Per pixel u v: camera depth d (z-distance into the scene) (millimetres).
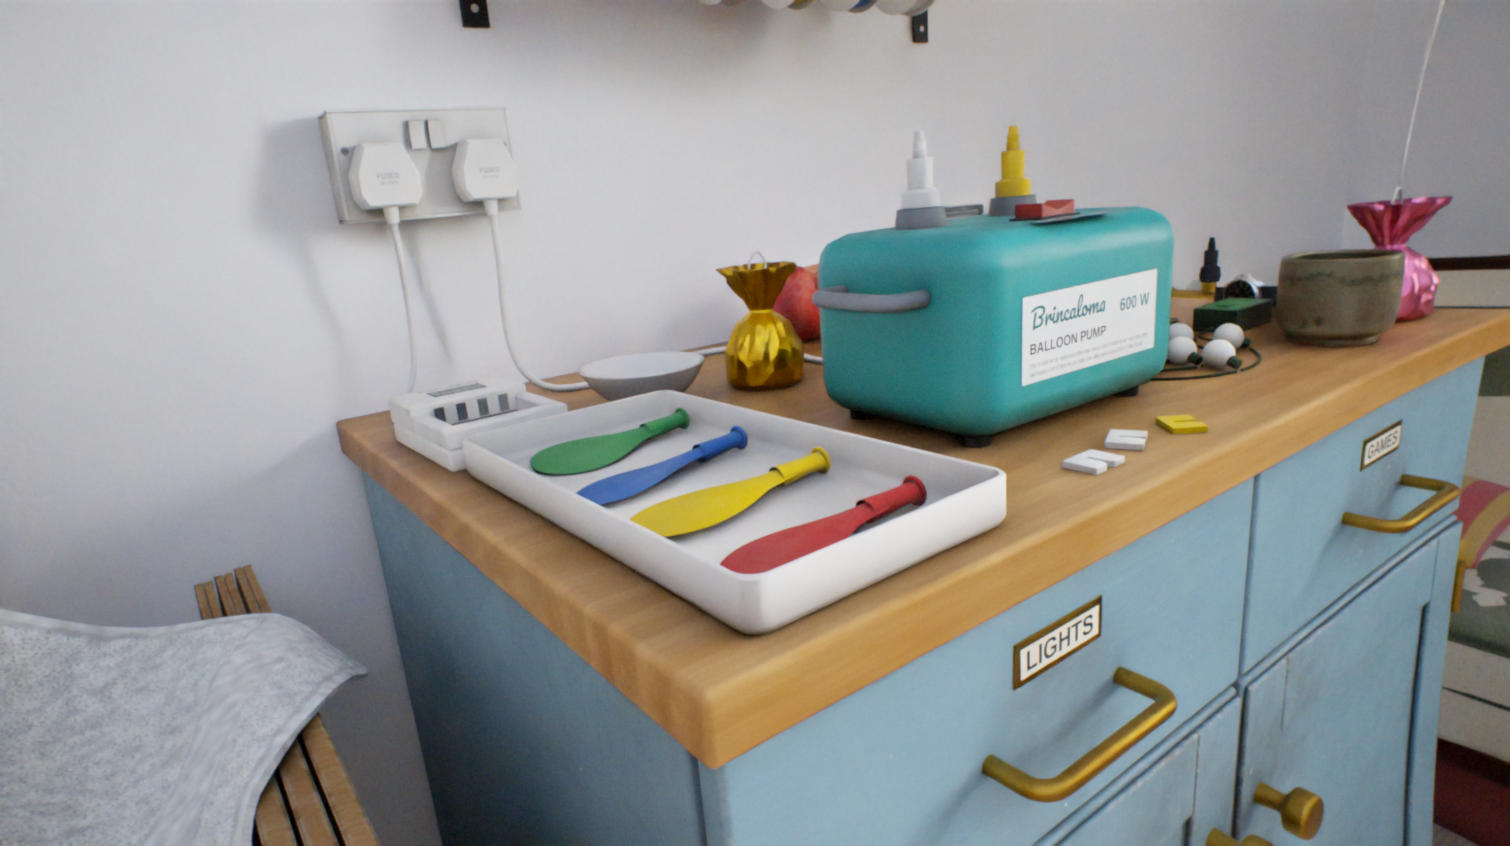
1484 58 1691
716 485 472
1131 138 1358
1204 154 1498
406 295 703
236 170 657
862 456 464
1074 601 427
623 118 840
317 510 733
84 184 607
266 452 702
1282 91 1627
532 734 480
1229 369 634
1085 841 467
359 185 658
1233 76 1513
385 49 705
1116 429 518
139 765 460
